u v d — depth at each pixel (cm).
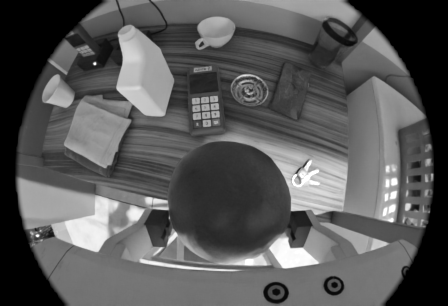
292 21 33.9
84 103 35.4
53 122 37.7
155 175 36.9
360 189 41.4
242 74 38.8
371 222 23.2
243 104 36.6
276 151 37.6
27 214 46.9
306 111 38.3
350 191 46.1
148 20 38.0
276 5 29.6
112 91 38.3
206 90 35.6
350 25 26.8
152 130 37.6
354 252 6.4
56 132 37.4
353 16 23.2
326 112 38.4
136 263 5.7
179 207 8.2
